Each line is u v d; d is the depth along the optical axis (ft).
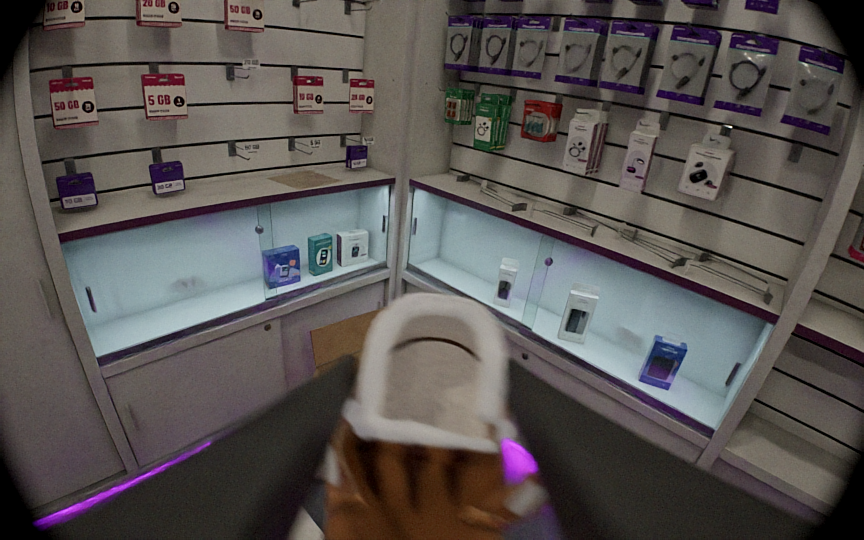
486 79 4.667
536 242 4.778
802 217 2.939
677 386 3.829
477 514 0.392
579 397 4.083
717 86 3.132
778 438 3.255
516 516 0.428
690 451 3.385
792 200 2.963
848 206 2.207
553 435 0.272
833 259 2.837
